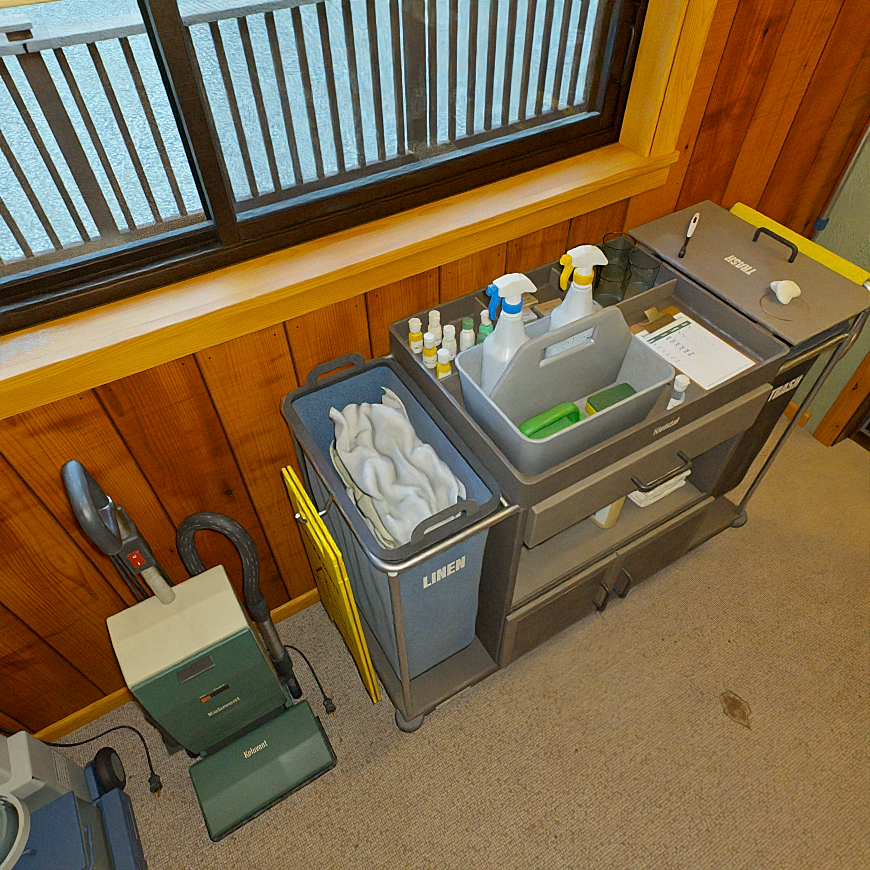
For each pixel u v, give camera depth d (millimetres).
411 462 1209
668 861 1559
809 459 2358
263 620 1426
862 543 2127
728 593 2011
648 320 1398
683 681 1835
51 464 1185
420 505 1150
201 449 1351
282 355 1297
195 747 1487
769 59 1478
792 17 1429
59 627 1485
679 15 1265
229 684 1360
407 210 1334
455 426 1205
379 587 1182
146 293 1153
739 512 1914
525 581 1462
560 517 1171
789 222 2008
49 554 1325
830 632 1929
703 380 1276
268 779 1610
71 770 1575
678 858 1563
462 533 1064
